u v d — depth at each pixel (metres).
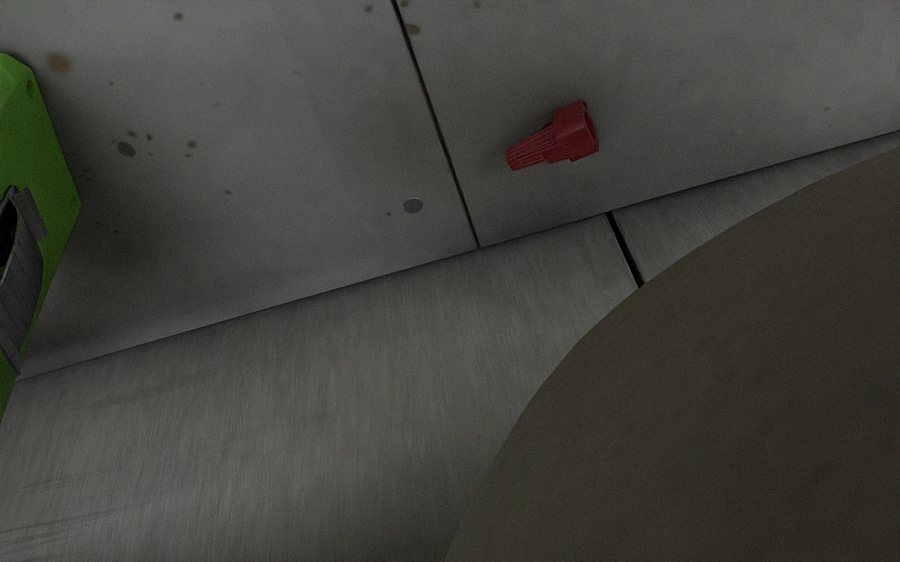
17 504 0.261
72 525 0.247
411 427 0.237
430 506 0.215
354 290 0.293
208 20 0.194
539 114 0.235
